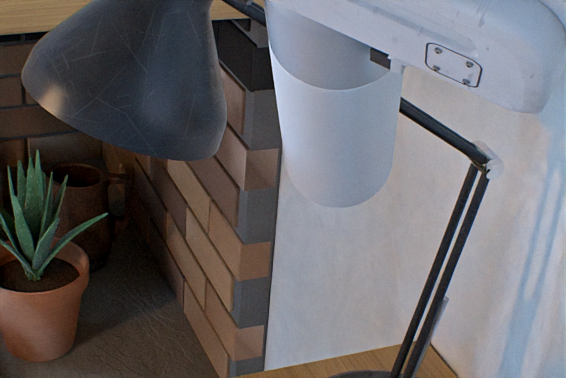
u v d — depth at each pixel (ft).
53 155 6.870
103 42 1.852
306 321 4.219
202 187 4.825
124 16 1.865
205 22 1.942
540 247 2.600
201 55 1.927
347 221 3.716
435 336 3.189
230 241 4.503
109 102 1.825
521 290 2.705
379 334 3.574
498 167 2.350
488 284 2.860
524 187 2.638
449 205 3.016
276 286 4.508
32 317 4.710
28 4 3.095
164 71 1.865
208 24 1.955
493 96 1.124
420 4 0.970
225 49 4.255
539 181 2.571
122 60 1.842
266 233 4.410
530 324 2.681
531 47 0.946
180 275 5.397
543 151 2.539
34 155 6.811
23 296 4.602
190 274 5.202
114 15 1.870
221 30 4.276
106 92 1.827
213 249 4.771
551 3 0.928
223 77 4.323
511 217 2.712
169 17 1.875
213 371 4.993
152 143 1.866
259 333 4.675
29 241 4.667
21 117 6.637
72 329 4.947
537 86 1.030
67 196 5.415
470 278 2.950
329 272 3.929
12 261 5.009
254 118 4.102
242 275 4.468
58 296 4.670
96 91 1.826
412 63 1.155
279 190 4.329
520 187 2.655
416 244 3.239
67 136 6.845
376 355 3.131
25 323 4.734
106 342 5.124
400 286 3.379
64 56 1.863
